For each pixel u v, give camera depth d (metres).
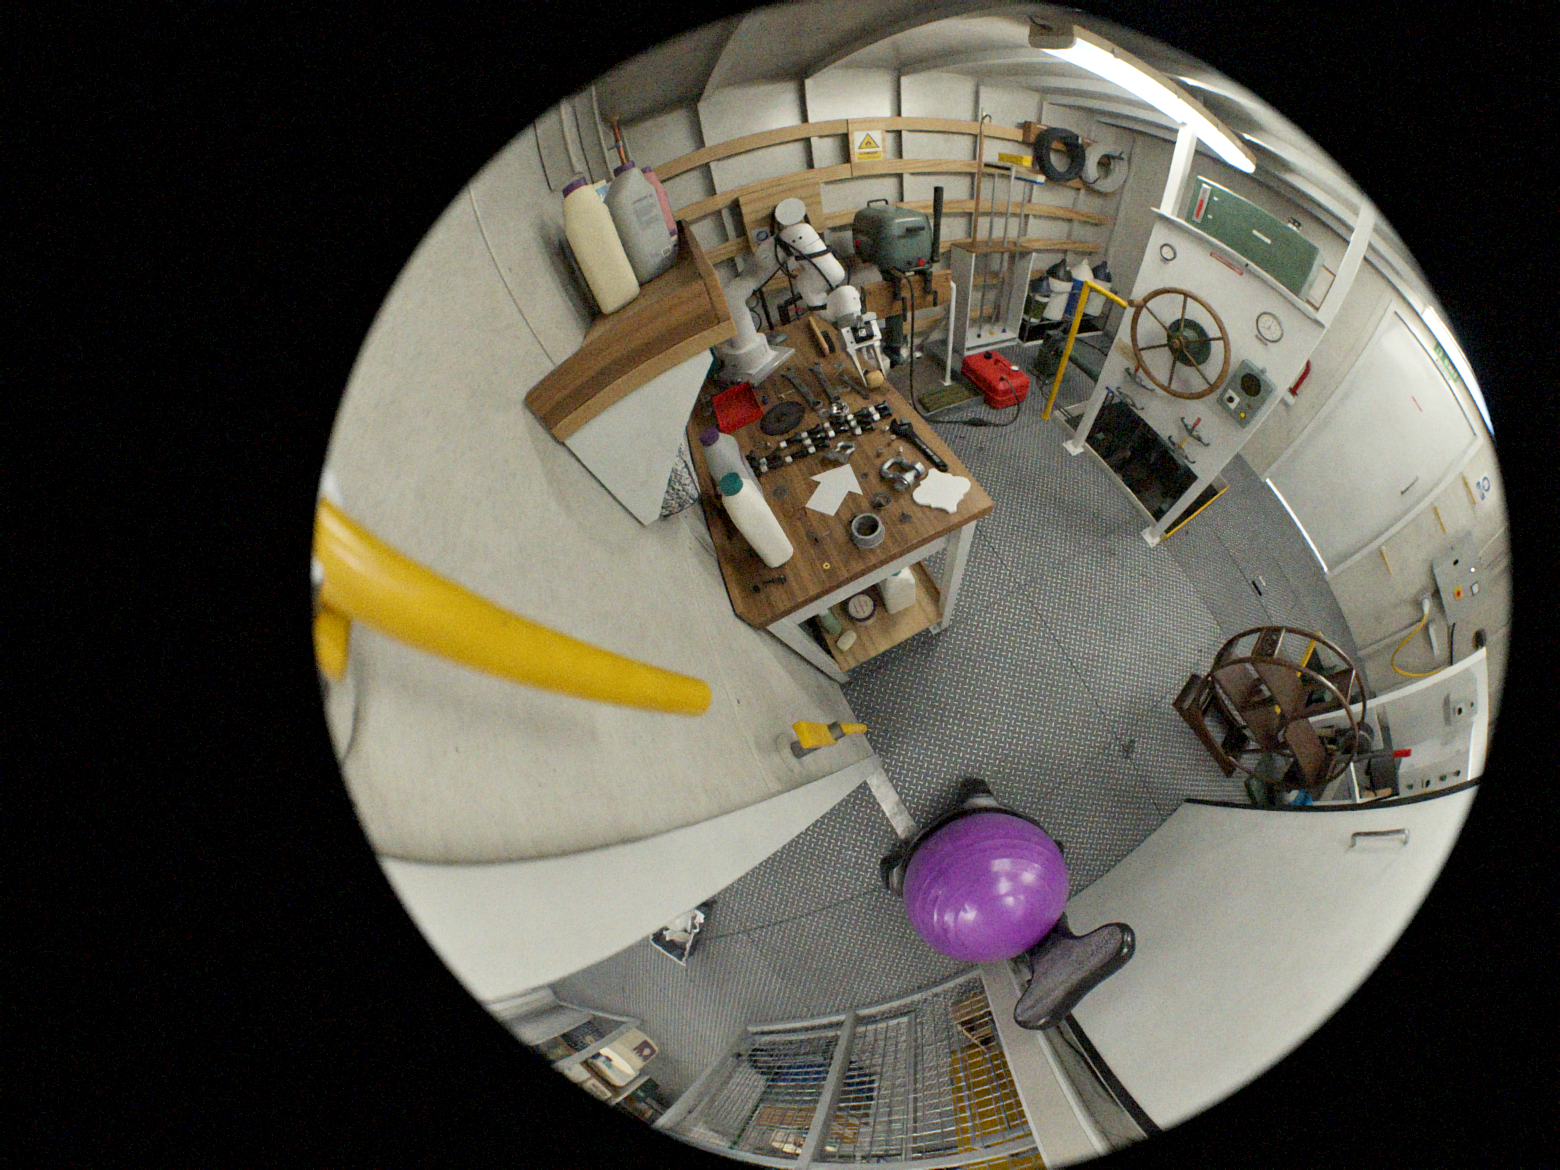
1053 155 1.147
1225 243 0.503
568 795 0.111
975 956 0.617
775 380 0.935
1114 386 1.418
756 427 0.854
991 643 1.505
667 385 0.250
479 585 0.100
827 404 0.877
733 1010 0.767
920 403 2.059
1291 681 0.822
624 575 0.281
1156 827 1.151
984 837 0.822
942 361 2.175
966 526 0.795
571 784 0.117
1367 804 0.281
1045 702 1.403
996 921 0.628
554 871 0.067
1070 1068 0.284
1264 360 0.689
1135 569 1.629
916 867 0.831
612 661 0.090
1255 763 1.198
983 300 1.978
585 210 0.136
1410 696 0.370
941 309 2.232
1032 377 2.198
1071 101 0.567
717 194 0.856
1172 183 0.479
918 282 1.394
